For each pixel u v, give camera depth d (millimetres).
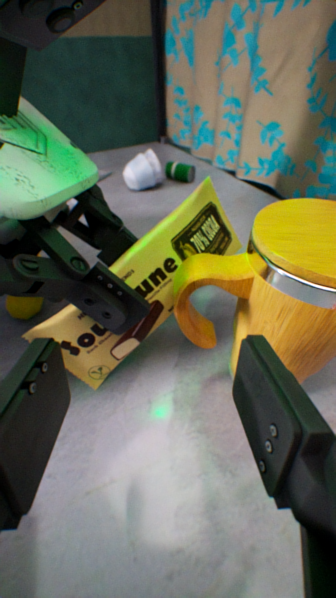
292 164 429
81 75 952
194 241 171
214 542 144
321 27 329
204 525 149
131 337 163
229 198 466
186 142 707
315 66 348
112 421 191
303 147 400
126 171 464
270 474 67
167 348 236
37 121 137
